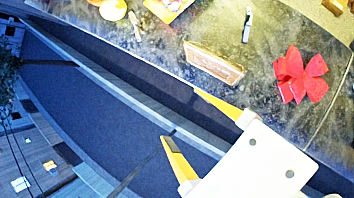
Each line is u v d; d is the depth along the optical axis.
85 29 0.340
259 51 0.243
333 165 0.216
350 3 0.719
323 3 0.788
